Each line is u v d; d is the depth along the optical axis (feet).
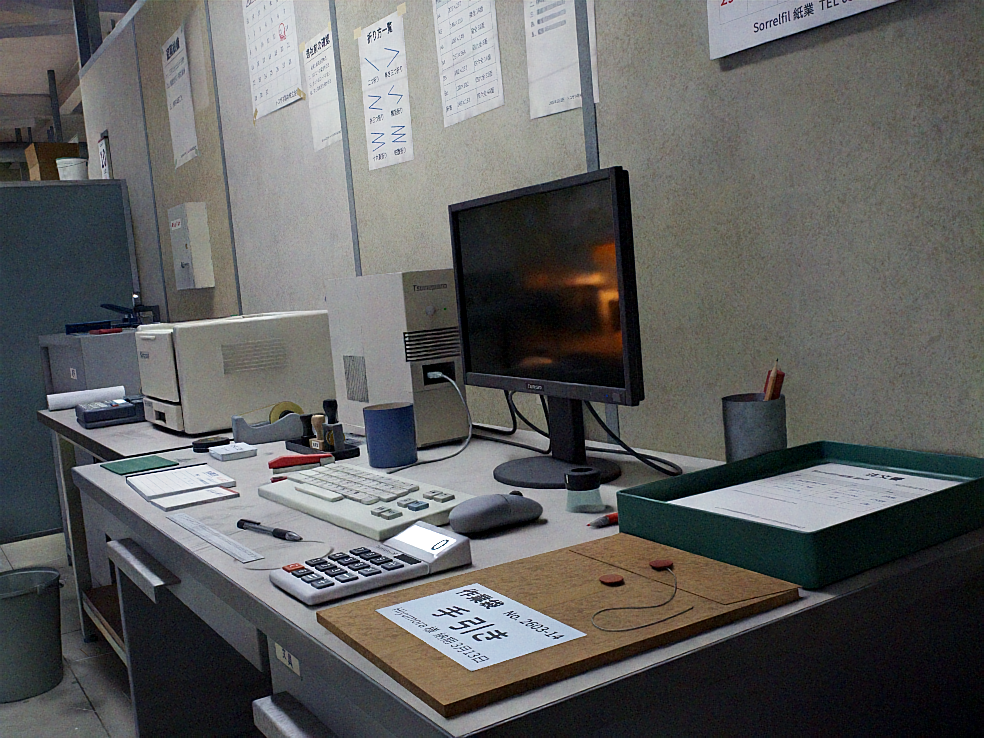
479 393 6.243
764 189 4.083
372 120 7.016
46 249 12.786
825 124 3.789
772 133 4.011
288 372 6.999
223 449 5.778
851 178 3.721
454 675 2.253
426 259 6.610
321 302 8.241
